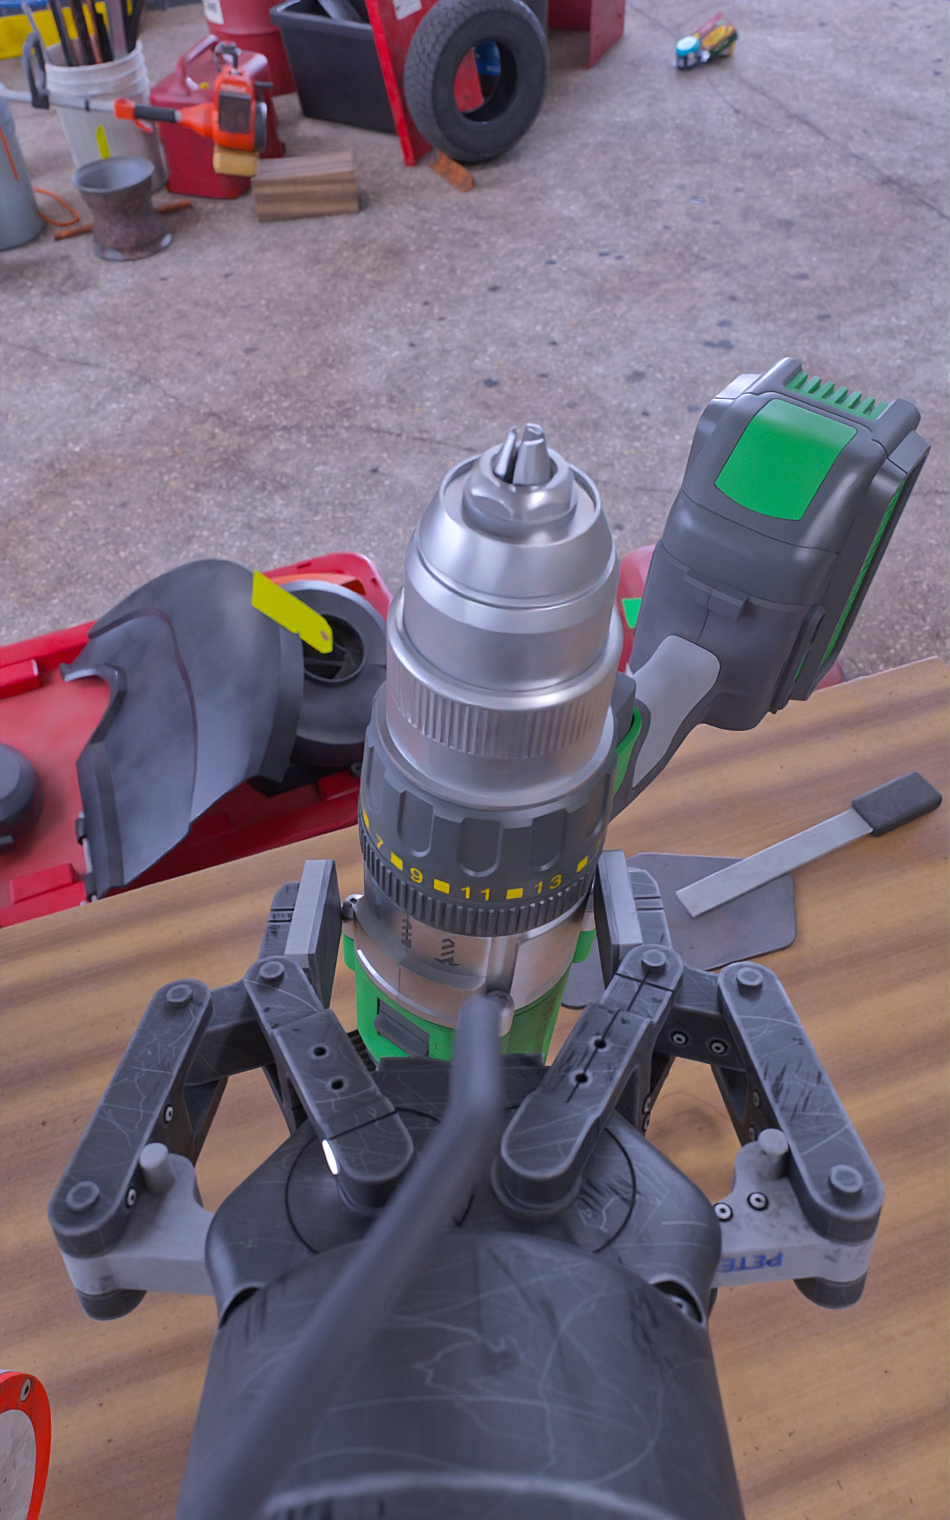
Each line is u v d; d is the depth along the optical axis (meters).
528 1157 0.171
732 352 2.561
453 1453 0.116
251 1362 0.136
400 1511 0.112
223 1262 0.168
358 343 2.688
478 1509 0.112
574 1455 0.118
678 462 2.290
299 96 3.643
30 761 1.371
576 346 2.620
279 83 3.818
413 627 0.191
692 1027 0.216
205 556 2.175
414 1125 0.188
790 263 2.829
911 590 1.991
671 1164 0.180
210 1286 0.178
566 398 2.474
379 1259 0.074
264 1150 0.530
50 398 2.602
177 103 3.114
